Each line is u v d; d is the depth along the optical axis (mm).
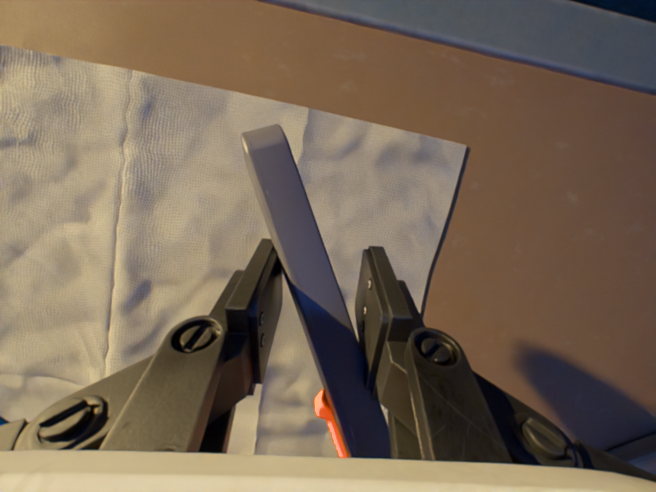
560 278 173
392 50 147
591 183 165
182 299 160
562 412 189
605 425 193
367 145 153
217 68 143
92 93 141
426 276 167
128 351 159
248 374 66
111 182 147
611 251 173
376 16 145
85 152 145
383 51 147
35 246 151
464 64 150
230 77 145
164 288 158
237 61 144
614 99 158
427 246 164
